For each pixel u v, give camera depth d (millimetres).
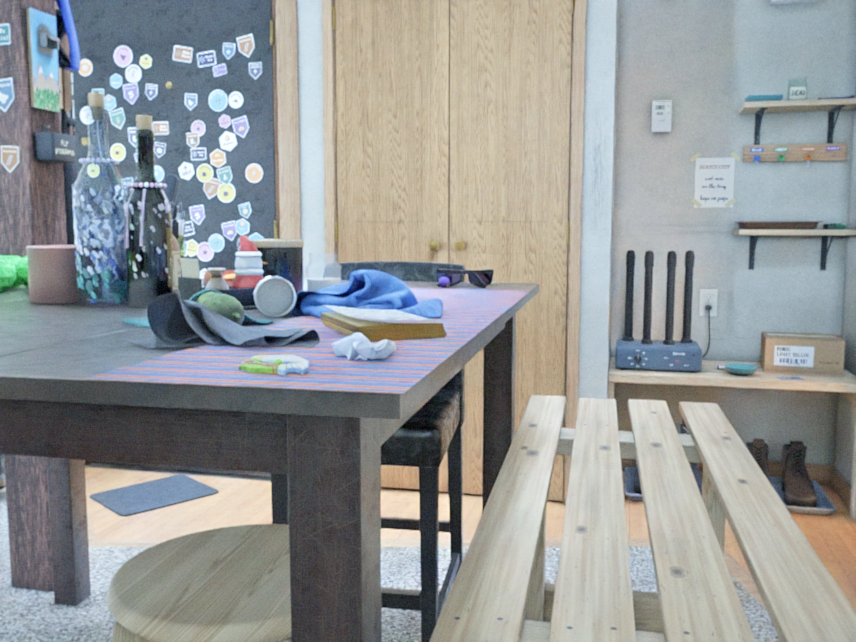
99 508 3027
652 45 3291
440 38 2998
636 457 1563
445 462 3171
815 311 3253
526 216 2991
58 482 2205
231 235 3284
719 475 1397
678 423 3252
